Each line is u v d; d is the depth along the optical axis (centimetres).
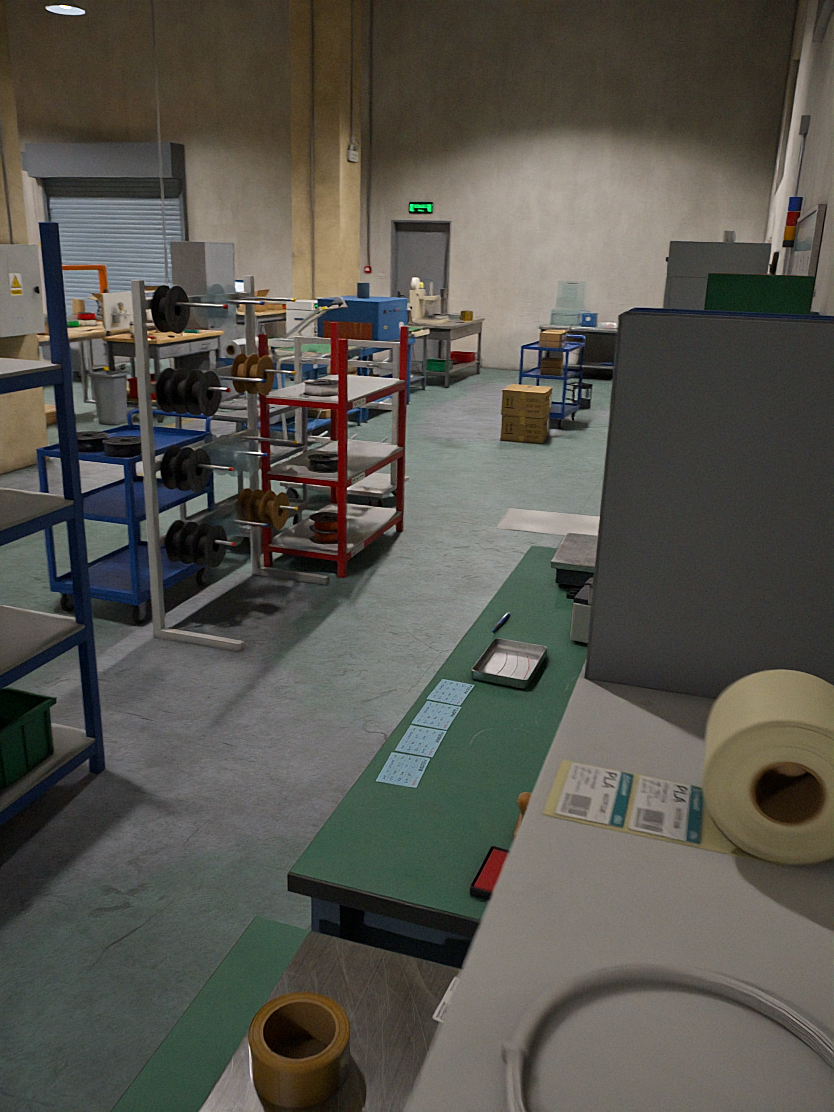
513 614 246.1
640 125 1285.4
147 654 418.4
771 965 50.3
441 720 189.8
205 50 1452.8
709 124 1257.9
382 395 542.3
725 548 76.2
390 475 663.1
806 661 76.8
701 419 73.8
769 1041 45.4
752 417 72.6
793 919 53.8
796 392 71.1
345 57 1212.8
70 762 308.0
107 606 471.6
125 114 1526.8
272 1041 100.8
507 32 1305.9
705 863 58.5
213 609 471.5
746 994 47.4
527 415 891.2
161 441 469.6
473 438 912.5
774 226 872.5
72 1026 220.1
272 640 436.7
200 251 1017.9
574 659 220.0
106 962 239.8
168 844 287.3
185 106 1489.6
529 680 205.2
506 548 580.1
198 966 239.4
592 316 1326.6
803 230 352.8
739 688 62.3
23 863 276.8
